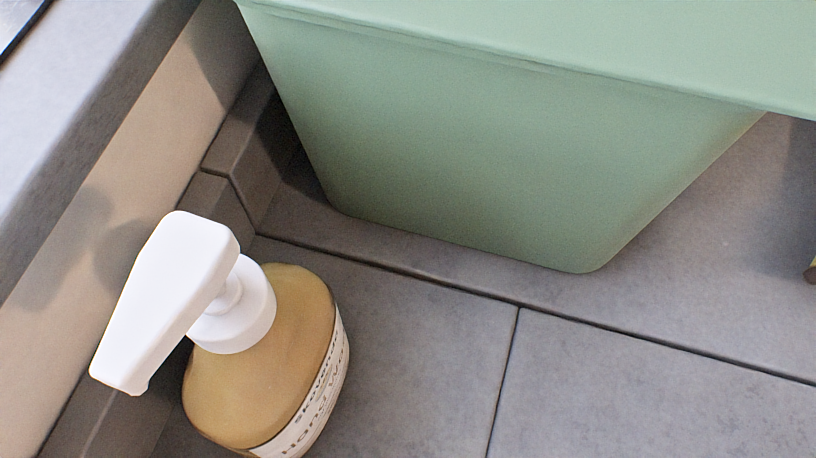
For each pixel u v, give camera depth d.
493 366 0.308
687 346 0.314
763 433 0.292
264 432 0.219
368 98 0.230
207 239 0.158
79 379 0.251
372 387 0.304
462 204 0.289
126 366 0.143
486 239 0.318
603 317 0.320
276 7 0.190
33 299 0.213
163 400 0.286
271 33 0.212
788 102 0.165
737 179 0.360
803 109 0.165
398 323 0.320
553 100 0.200
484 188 0.268
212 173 0.299
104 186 0.234
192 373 0.216
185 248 0.157
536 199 0.263
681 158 0.209
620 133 0.205
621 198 0.242
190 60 0.270
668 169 0.216
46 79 0.190
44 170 0.176
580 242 0.289
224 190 0.292
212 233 0.159
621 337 0.315
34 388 0.225
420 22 0.181
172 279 0.153
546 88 0.195
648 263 0.335
